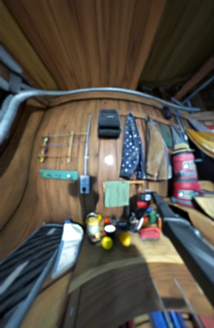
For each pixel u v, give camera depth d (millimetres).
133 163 616
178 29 861
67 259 334
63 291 304
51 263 336
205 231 333
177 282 254
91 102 860
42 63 689
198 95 1277
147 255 252
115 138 784
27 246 398
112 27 511
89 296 222
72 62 605
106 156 739
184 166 472
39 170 636
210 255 79
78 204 628
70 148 699
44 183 620
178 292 253
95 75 677
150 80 1115
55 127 747
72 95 884
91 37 529
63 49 572
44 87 794
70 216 589
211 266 73
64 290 305
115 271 235
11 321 277
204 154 927
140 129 838
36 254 361
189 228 99
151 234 312
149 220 481
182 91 835
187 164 452
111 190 596
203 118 1086
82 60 592
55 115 781
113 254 251
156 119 884
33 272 323
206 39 1063
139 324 321
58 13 509
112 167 725
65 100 826
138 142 638
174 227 98
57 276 328
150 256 252
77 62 602
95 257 244
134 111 889
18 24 608
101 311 222
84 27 515
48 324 281
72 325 214
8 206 504
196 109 741
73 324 214
